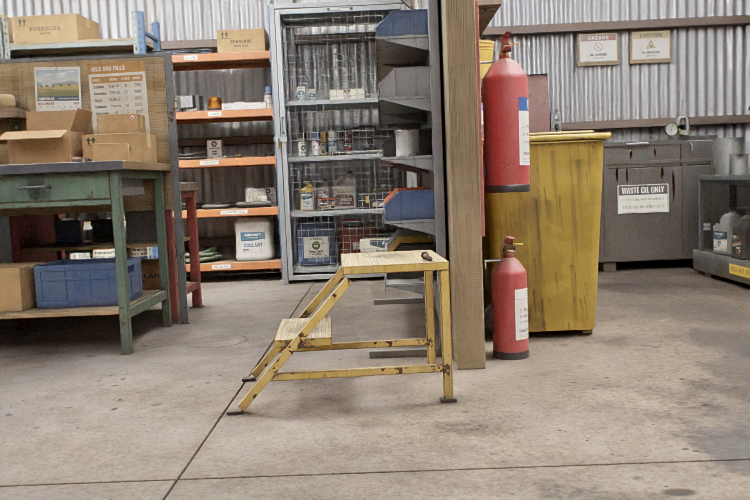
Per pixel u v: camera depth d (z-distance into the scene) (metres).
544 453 2.007
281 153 5.532
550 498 1.727
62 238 4.466
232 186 6.369
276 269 6.433
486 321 3.377
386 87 3.136
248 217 5.945
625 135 6.307
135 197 4.100
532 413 2.347
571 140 3.303
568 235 3.353
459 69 2.822
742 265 4.575
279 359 2.447
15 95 4.062
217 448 2.150
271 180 6.368
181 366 3.162
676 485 1.771
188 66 6.143
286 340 2.477
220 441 2.208
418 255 2.697
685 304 4.115
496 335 3.062
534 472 1.882
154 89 4.050
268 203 5.893
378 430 2.247
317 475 1.920
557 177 3.320
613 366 2.871
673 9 6.208
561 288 3.385
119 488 1.891
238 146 6.342
